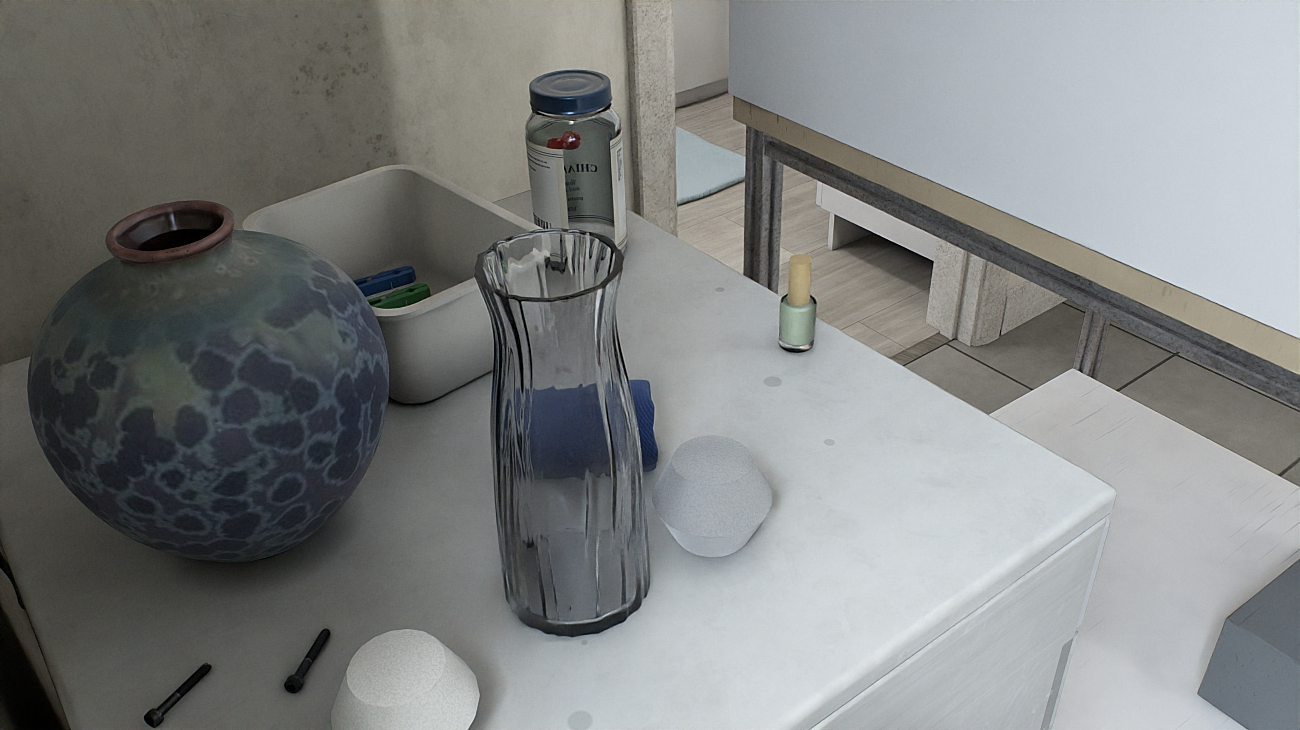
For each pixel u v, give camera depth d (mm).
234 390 511
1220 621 1369
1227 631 1209
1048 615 673
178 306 522
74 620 591
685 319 828
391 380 730
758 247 1204
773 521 639
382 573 614
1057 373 2216
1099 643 1346
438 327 715
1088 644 1346
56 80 1037
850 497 654
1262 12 663
